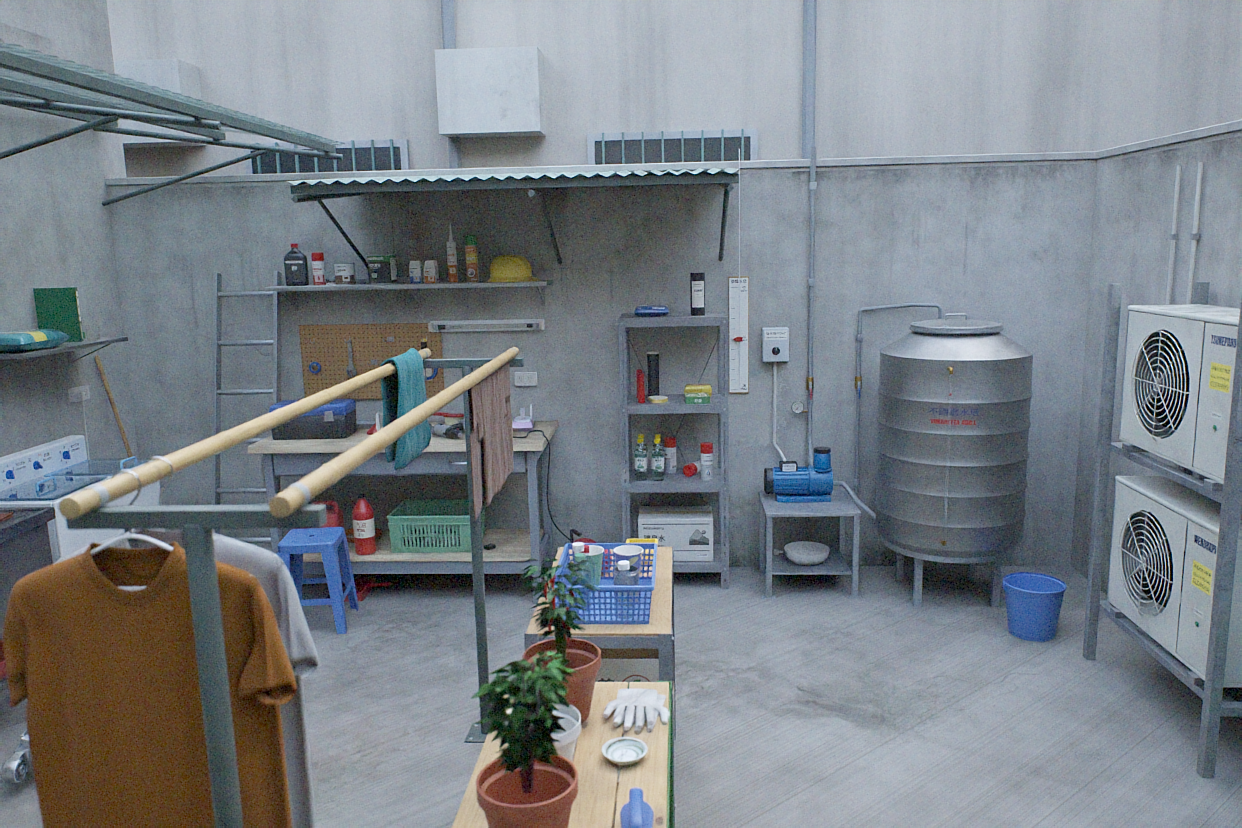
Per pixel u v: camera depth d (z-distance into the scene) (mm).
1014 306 5023
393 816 3070
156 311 5286
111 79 5229
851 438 5199
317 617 4757
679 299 5114
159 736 1599
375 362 5239
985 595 4851
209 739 1499
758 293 5085
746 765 3323
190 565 1447
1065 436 5133
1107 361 3853
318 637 4510
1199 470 3270
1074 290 4992
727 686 3918
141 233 5211
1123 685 3850
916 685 3890
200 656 1474
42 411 4630
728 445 4876
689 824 2993
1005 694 3797
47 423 4665
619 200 5037
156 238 5212
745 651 4250
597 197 5041
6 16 4413
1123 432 3820
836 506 4880
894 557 5307
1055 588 4378
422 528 5269
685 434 5246
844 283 5051
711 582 5124
